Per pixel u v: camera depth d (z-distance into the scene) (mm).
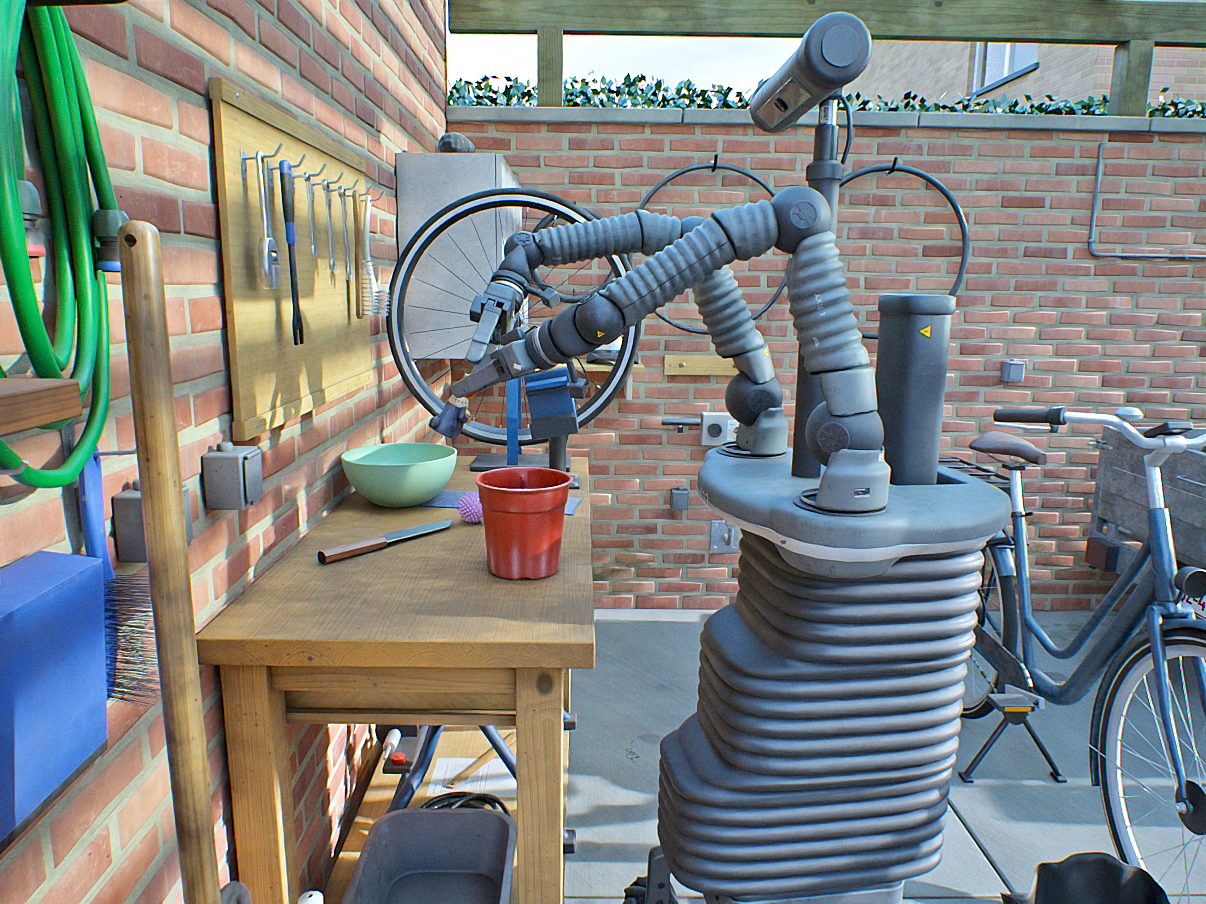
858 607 1309
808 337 1171
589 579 1379
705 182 3282
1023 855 2054
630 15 3218
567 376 1647
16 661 684
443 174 2363
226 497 1172
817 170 1307
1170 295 3373
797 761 1374
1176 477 2761
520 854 1257
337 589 1322
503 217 2420
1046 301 3373
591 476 3517
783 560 1337
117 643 885
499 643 1136
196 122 1137
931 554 1301
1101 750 1939
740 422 1590
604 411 3459
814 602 1320
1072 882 1528
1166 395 3450
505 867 1580
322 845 1730
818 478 1399
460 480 2064
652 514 3548
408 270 2134
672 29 3228
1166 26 3227
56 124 782
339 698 1295
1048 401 3456
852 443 1158
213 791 1220
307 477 1628
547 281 3355
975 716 2579
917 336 1341
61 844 847
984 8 3214
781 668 1339
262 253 1252
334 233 1721
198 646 1136
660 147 3254
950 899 1904
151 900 1029
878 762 1386
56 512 840
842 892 1463
